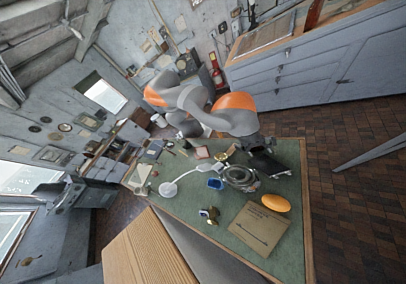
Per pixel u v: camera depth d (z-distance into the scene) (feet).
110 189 7.287
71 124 6.836
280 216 1.375
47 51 4.412
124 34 6.231
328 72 3.035
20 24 2.854
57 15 3.465
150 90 1.728
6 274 3.633
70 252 5.160
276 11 3.965
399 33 2.169
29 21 2.964
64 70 6.433
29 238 4.610
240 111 1.089
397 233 2.081
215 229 1.659
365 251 2.142
